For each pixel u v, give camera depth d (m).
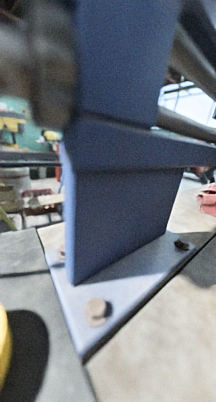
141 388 0.083
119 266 0.151
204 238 0.235
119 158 0.095
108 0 0.059
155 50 0.082
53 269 0.139
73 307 0.110
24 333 0.098
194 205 0.376
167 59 0.089
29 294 0.121
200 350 0.101
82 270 0.123
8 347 0.086
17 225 1.566
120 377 0.086
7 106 3.369
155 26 0.076
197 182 4.901
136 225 0.153
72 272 0.117
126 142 0.094
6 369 0.082
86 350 0.091
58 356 0.089
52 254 0.156
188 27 0.105
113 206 0.118
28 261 0.152
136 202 0.137
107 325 0.102
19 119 3.162
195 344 0.104
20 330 0.099
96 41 0.062
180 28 0.094
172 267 0.158
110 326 0.102
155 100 0.096
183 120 0.134
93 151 0.081
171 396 0.081
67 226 0.105
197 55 0.112
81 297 0.117
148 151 0.111
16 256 0.157
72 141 0.075
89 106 0.070
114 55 0.069
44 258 0.158
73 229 0.100
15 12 4.724
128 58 0.073
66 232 0.110
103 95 0.072
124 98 0.081
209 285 0.152
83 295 0.119
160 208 0.174
